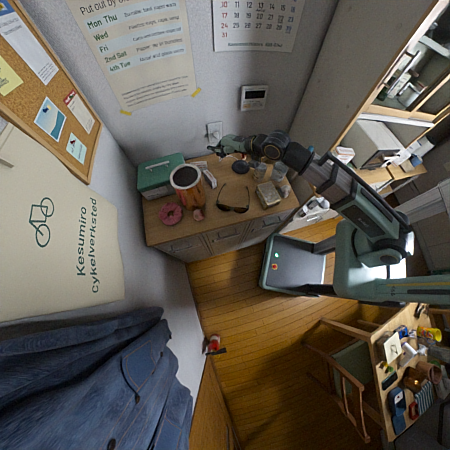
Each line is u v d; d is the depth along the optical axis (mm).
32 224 142
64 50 207
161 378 322
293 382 1115
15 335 108
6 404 57
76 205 243
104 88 352
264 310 1361
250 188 762
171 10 218
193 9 227
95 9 164
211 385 947
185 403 364
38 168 160
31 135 171
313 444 839
